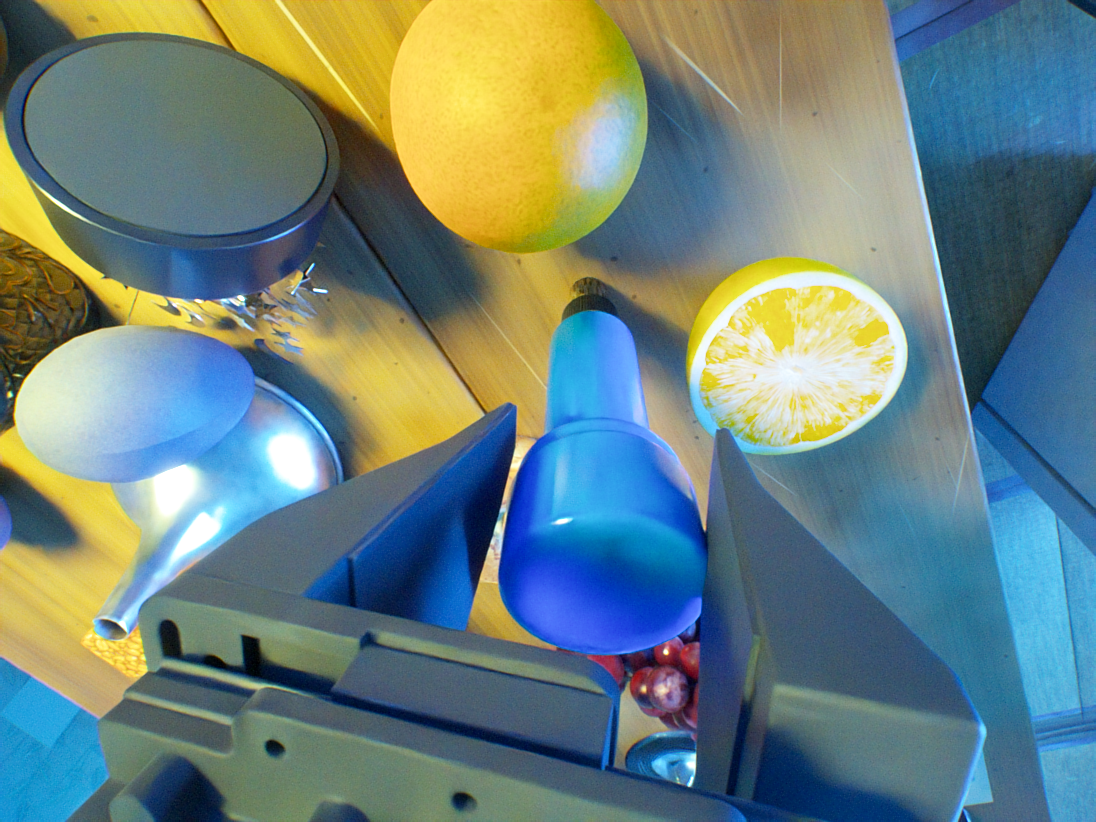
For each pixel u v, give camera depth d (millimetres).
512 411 146
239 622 74
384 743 58
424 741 58
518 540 124
